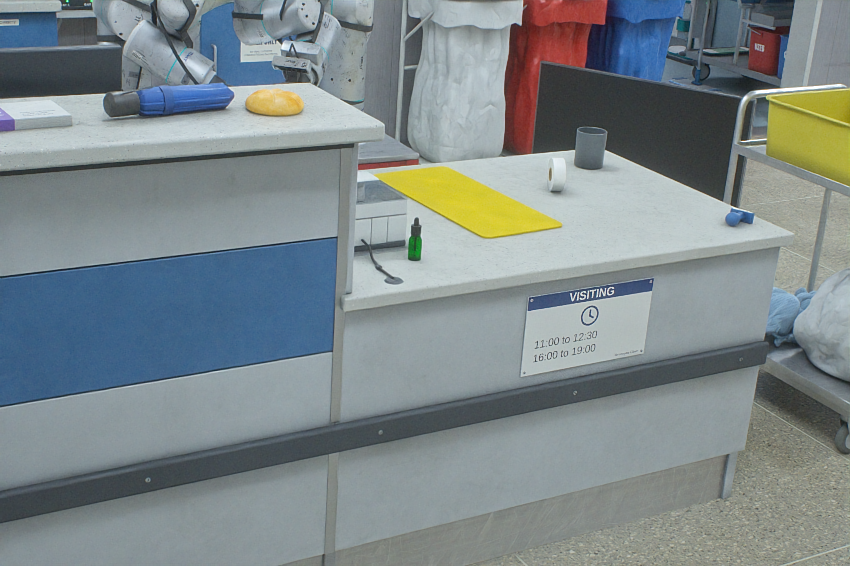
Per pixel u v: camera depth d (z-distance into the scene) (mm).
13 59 2330
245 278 2353
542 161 3458
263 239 2343
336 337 2497
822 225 4002
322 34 3092
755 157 3633
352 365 2541
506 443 2821
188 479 2421
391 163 3368
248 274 2353
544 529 3019
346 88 3366
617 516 3129
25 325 2178
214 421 2430
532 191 3192
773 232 3005
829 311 3562
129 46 2874
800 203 5798
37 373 2219
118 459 2357
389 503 2716
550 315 2746
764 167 6338
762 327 3099
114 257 2213
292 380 2484
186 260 2282
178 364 2348
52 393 2246
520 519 2968
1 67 2326
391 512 2727
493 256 2729
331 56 3125
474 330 2663
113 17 2954
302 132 2227
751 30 7662
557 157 3505
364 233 2684
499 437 2804
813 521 3216
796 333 3702
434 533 2851
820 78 7027
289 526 2606
